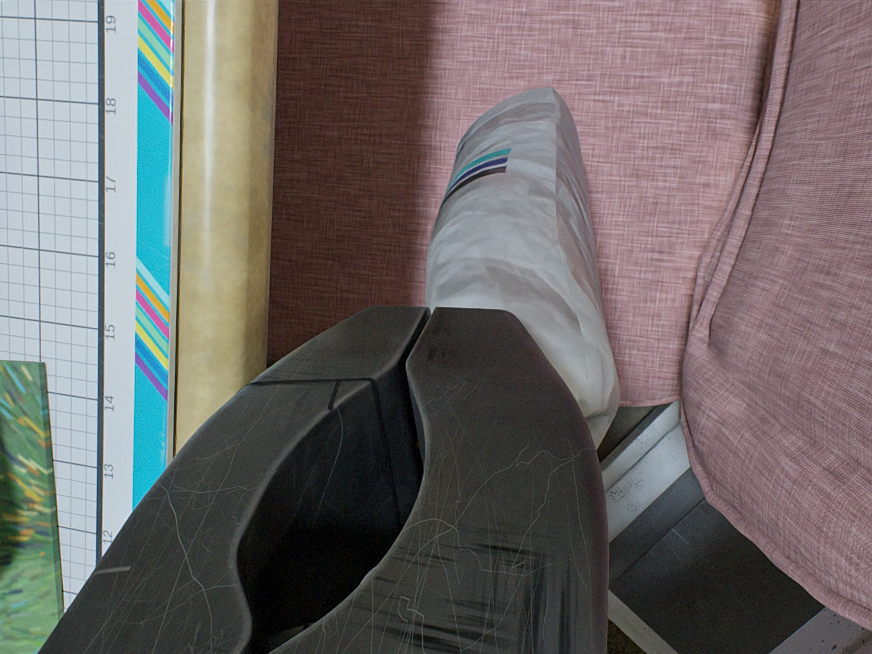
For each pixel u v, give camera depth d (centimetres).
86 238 25.0
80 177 24.7
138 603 8.6
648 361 52.1
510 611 8.0
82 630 8.4
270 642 9.4
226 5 23.6
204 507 9.6
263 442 10.6
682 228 49.9
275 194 56.2
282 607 10.6
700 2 47.6
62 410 26.2
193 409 25.8
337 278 56.1
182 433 26.0
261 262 26.7
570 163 30.3
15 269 25.8
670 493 77.0
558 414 10.7
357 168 54.4
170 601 8.5
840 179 29.6
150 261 24.6
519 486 9.5
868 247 26.1
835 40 31.7
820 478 24.7
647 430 80.1
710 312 39.9
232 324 25.6
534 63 50.5
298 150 55.2
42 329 25.9
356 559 13.1
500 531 8.9
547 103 36.0
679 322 51.2
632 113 49.5
